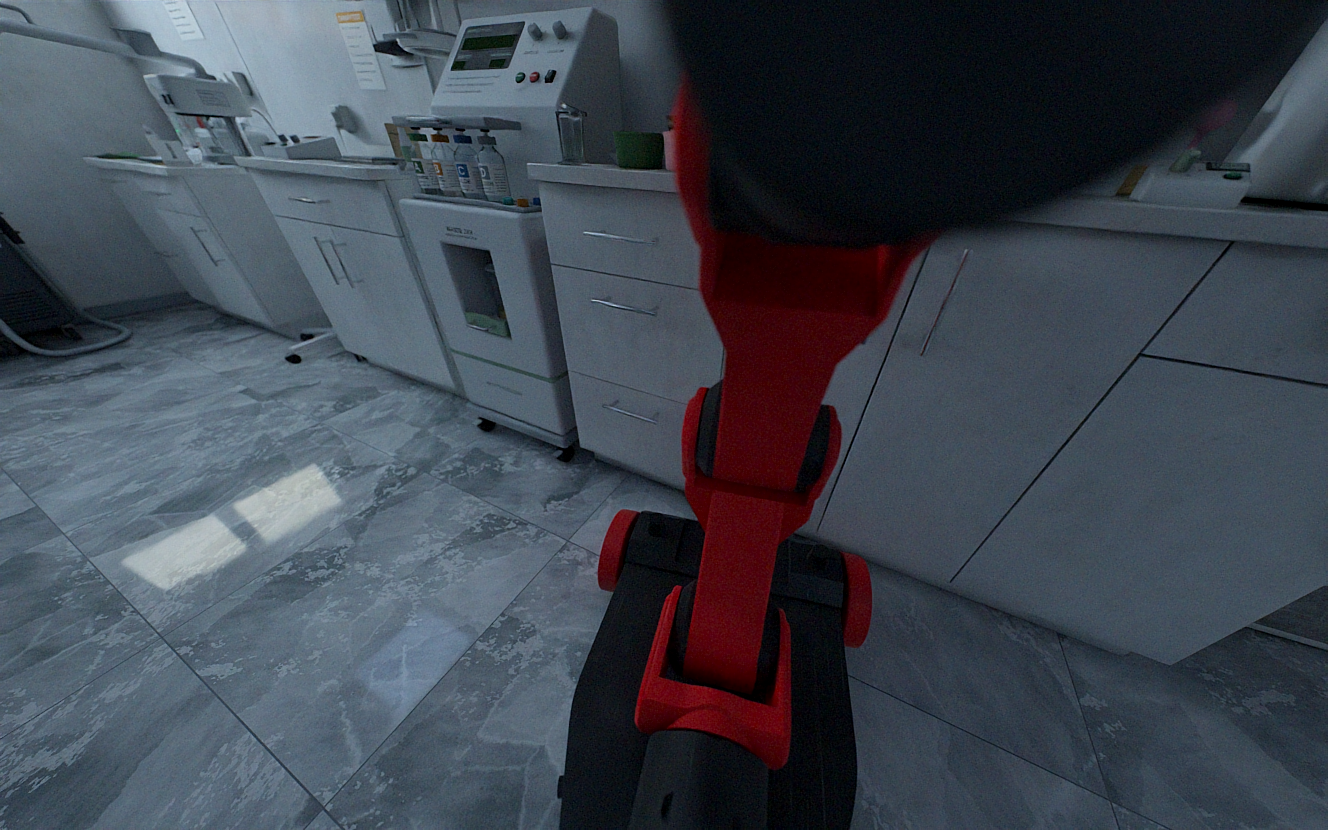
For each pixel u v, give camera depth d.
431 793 0.642
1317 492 0.536
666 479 1.251
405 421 1.496
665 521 0.855
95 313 2.148
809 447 0.443
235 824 0.604
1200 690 0.821
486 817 0.622
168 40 1.831
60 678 0.754
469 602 0.914
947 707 0.776
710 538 0.547
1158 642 0.751
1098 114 0.062
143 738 0.685
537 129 0.913
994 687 0.809
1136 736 0.749
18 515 1.064
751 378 0.383
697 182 0.227
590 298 0.914
